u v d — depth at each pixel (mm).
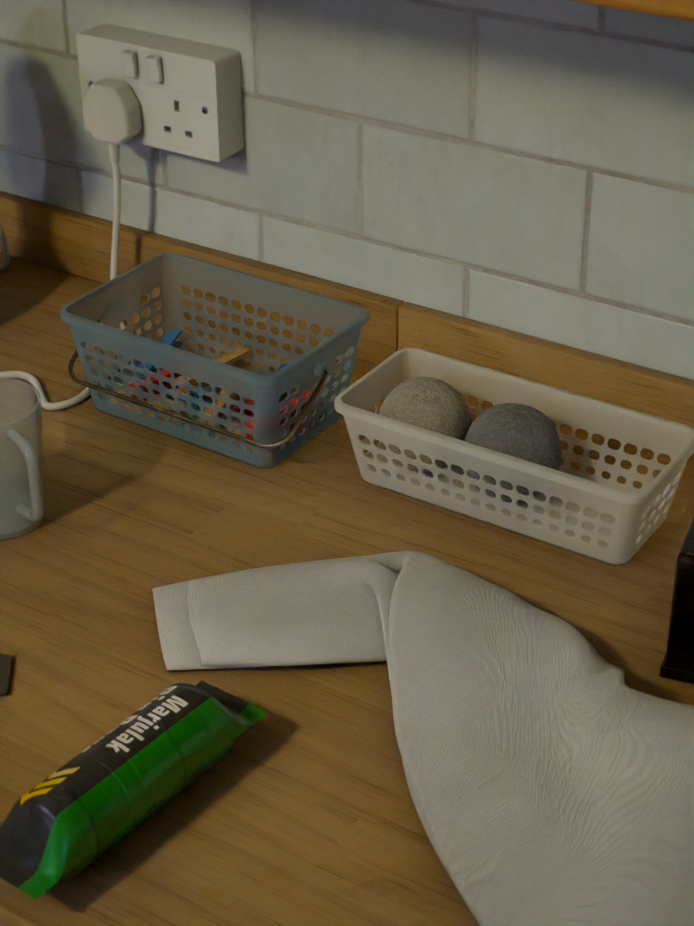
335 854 955
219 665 1094
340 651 1091
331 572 1152
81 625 1139
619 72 1224
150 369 1383
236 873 943
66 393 1412
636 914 857
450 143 1330
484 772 981
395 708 1036
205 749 984
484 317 1386
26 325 1519
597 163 1266
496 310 1376
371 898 927
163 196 1521
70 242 1589
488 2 1257
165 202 1523
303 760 1023
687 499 1267
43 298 1565
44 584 1180
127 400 1343
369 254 1422
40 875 909
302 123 1401
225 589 1140
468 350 1389
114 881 939
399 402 1257
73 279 1599
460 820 952
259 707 1065
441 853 938
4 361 1461
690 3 904
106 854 956
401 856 954
